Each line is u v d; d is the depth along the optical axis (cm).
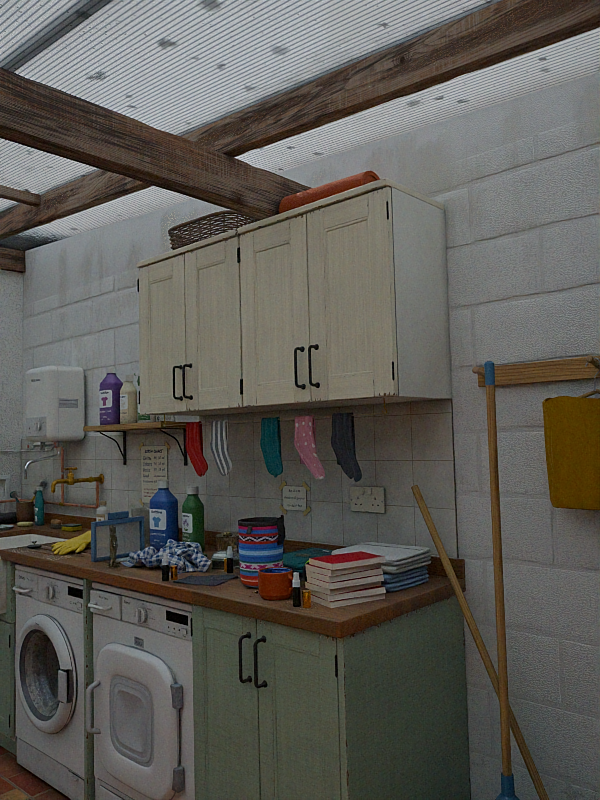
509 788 173.6
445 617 200.6
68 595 258.2
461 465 211.0
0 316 409.8
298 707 175.4
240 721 190.1
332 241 208.1
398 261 195.4
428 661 192.5
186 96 206.3
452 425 212.5
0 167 272.0
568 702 186.7
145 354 273.0
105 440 348.8
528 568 195.6
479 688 205.2
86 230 367.5
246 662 188.2
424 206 208.0
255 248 230.7
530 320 197.1
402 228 198.1
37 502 375.8
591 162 186.5
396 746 178.7
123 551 278.0
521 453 198.0
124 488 335.7
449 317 215.3
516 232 201.2
